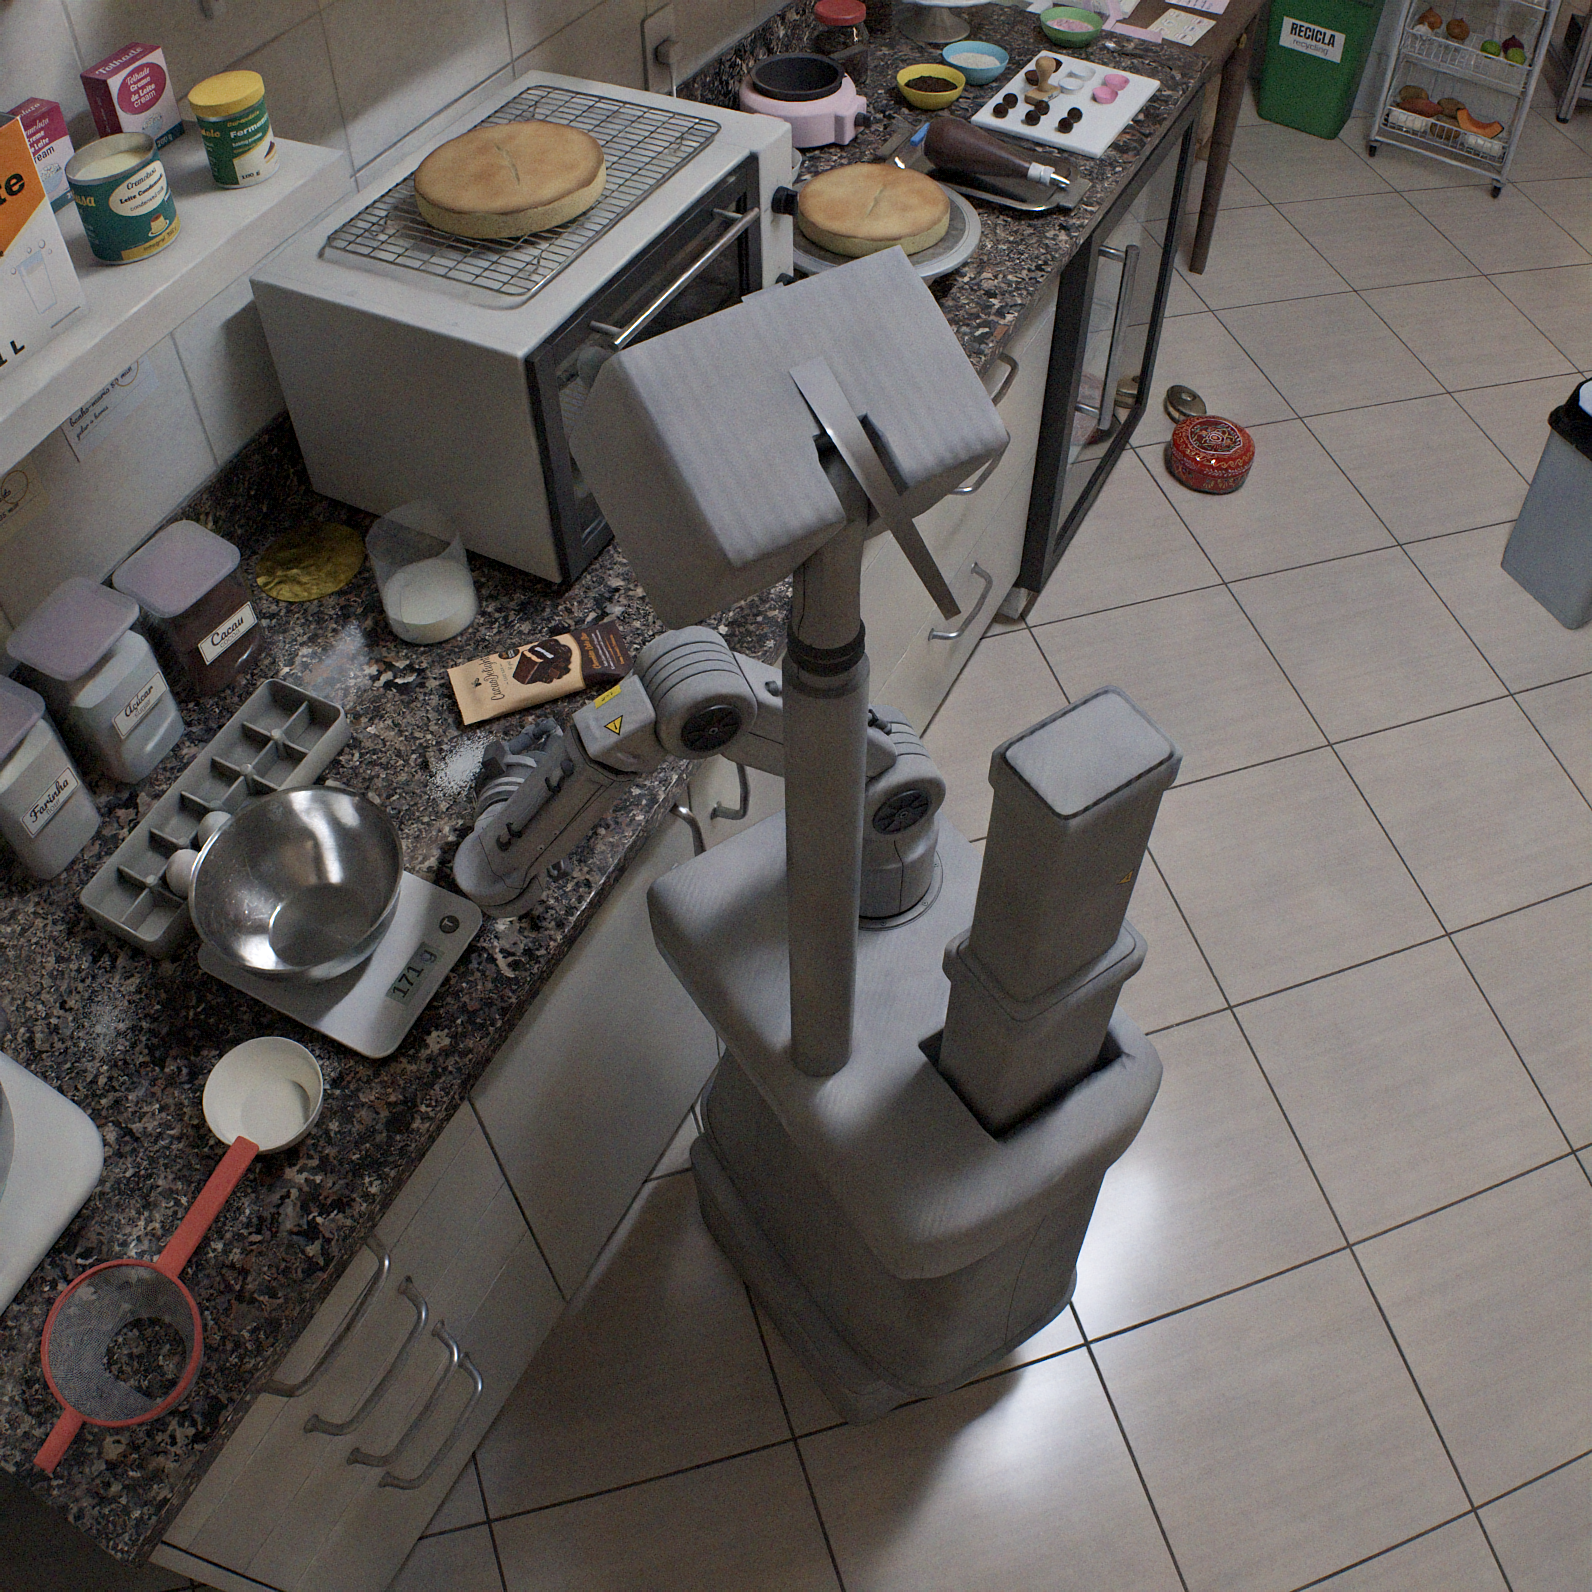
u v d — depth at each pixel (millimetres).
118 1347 1059
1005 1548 1775
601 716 1045
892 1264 1228
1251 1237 2025
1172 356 3237
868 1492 1824
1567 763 2533
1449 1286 1966
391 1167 1157
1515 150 3796
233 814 1243
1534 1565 1718
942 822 1391
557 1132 1570
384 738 1423
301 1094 1192
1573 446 2512
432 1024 1236
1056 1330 1952
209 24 1239
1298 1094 2158
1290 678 2654
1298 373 3209
